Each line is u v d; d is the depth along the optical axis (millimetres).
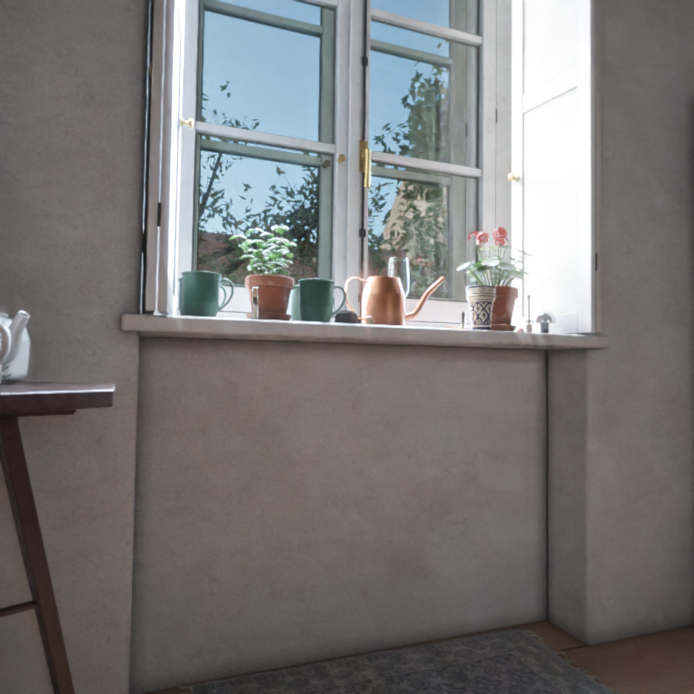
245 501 1472
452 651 1580
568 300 1677
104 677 1175
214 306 1310
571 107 1690
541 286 1766
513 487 1778
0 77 1142
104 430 1190
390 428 1630
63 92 1183
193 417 1431
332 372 1571
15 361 876
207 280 1296
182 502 1415
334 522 1559
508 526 1766
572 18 1698
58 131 1177
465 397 1725
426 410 1674
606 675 1477
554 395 1799
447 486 1692
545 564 1813
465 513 1711
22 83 1156
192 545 1420
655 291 1781
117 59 1224
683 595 1782
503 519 1760
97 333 1191
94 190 1198
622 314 1727
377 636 1594
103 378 1193
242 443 1474
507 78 2010
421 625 1645
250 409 1484
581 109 1652
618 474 1701
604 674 1482
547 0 1783
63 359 1166
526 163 1836
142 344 1393
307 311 1378
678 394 1803
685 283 1830
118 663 1185
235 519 1461
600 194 1634
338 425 1572
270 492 1496
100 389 745
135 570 1370
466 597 1703
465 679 1437
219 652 1436
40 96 1167
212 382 1451
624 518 1704
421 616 1646
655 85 1810
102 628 1177
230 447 1462
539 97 1791
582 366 1693
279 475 1507
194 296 1288
